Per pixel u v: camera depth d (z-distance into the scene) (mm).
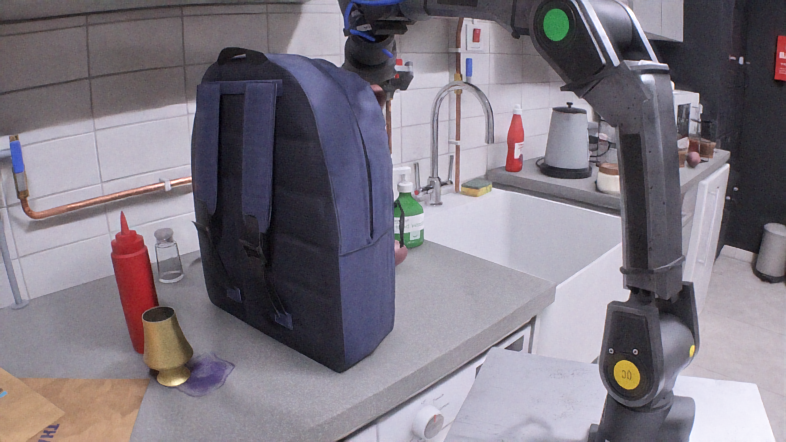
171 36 918
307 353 676
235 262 727
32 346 660
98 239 908
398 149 1426
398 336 732
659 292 365
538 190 1594
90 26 796
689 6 2176
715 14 2086
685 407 389
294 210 603
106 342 693
